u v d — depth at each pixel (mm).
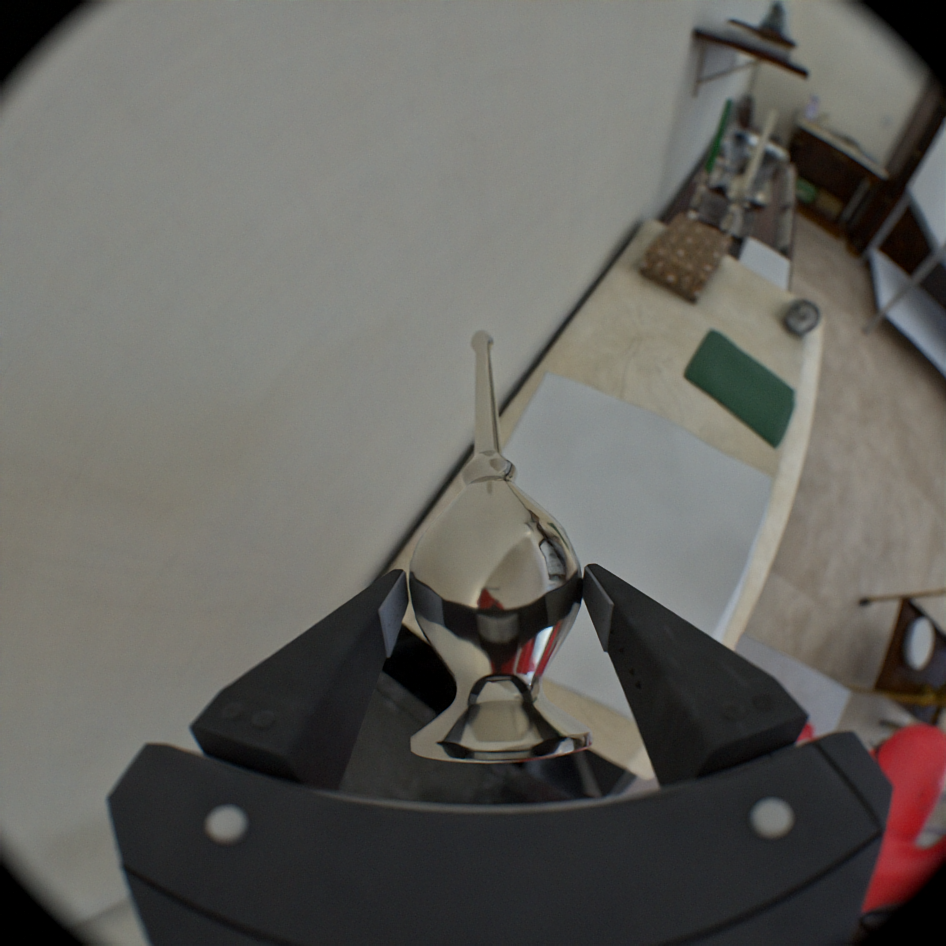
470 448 555
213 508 194
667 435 503
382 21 86
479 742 77
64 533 104
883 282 1314
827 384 1387
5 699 70
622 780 477
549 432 528
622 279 614
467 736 80
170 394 135
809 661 1012
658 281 595
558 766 500
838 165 1373
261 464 215
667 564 445
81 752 127
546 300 480
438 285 268
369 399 280
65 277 66
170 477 155
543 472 510
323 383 227
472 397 454
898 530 1076
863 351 1414
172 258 102
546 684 418
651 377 538
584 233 452
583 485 497
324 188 140
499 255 313
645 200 623
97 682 140
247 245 128
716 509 458
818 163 1507
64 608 111
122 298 92
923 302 1226
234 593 248
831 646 1006
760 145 405
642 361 550
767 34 220
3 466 68
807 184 1718
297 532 288
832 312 1529
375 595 108
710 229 558
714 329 550
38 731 91
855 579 1070
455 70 136
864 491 1183
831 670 969
